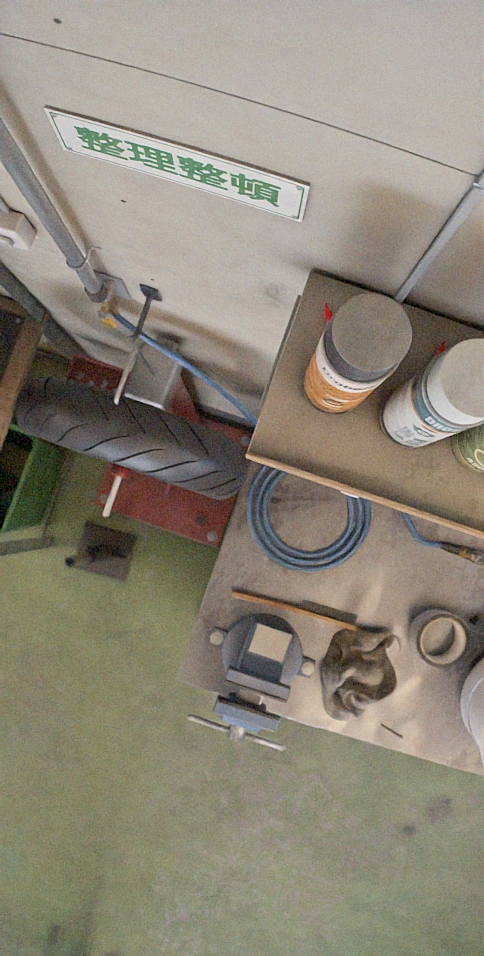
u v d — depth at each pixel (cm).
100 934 230.6
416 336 80.7
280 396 80.1
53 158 73.8
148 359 141.2
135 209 81.6
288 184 62.3
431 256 65.8
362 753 235.9
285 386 80.2
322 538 156.0
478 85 40.9
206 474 128.9
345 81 45.2
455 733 153.3
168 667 237.4
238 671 140.1
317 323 80.7
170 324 134.9
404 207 60.0
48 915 230.9
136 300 125.0
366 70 43.3
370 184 58.1
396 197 58.8
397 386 80.3
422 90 43.4
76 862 232.4
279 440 79.8
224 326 122.7
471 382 56.3
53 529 240.2
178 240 87.5
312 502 156.5
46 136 68.7
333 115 49.7
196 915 231.5
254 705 145.7
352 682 150.3
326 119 50.5
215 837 233.5
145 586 239.2
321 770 235.4
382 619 154.9
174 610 238.7
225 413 233.2
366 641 149.1
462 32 36.9
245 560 155.6
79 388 125.1
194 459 125.8
